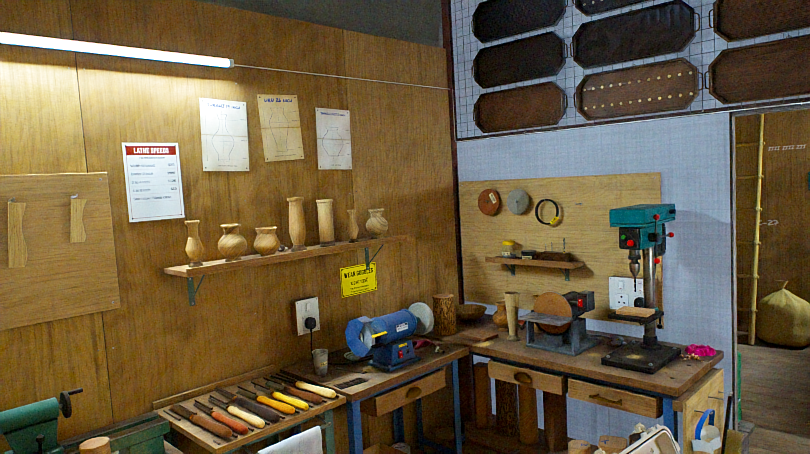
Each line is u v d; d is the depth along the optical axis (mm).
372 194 2995
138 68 2140
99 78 2045
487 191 3266
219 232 2384
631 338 2755
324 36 2754
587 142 2857
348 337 2482
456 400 2773
